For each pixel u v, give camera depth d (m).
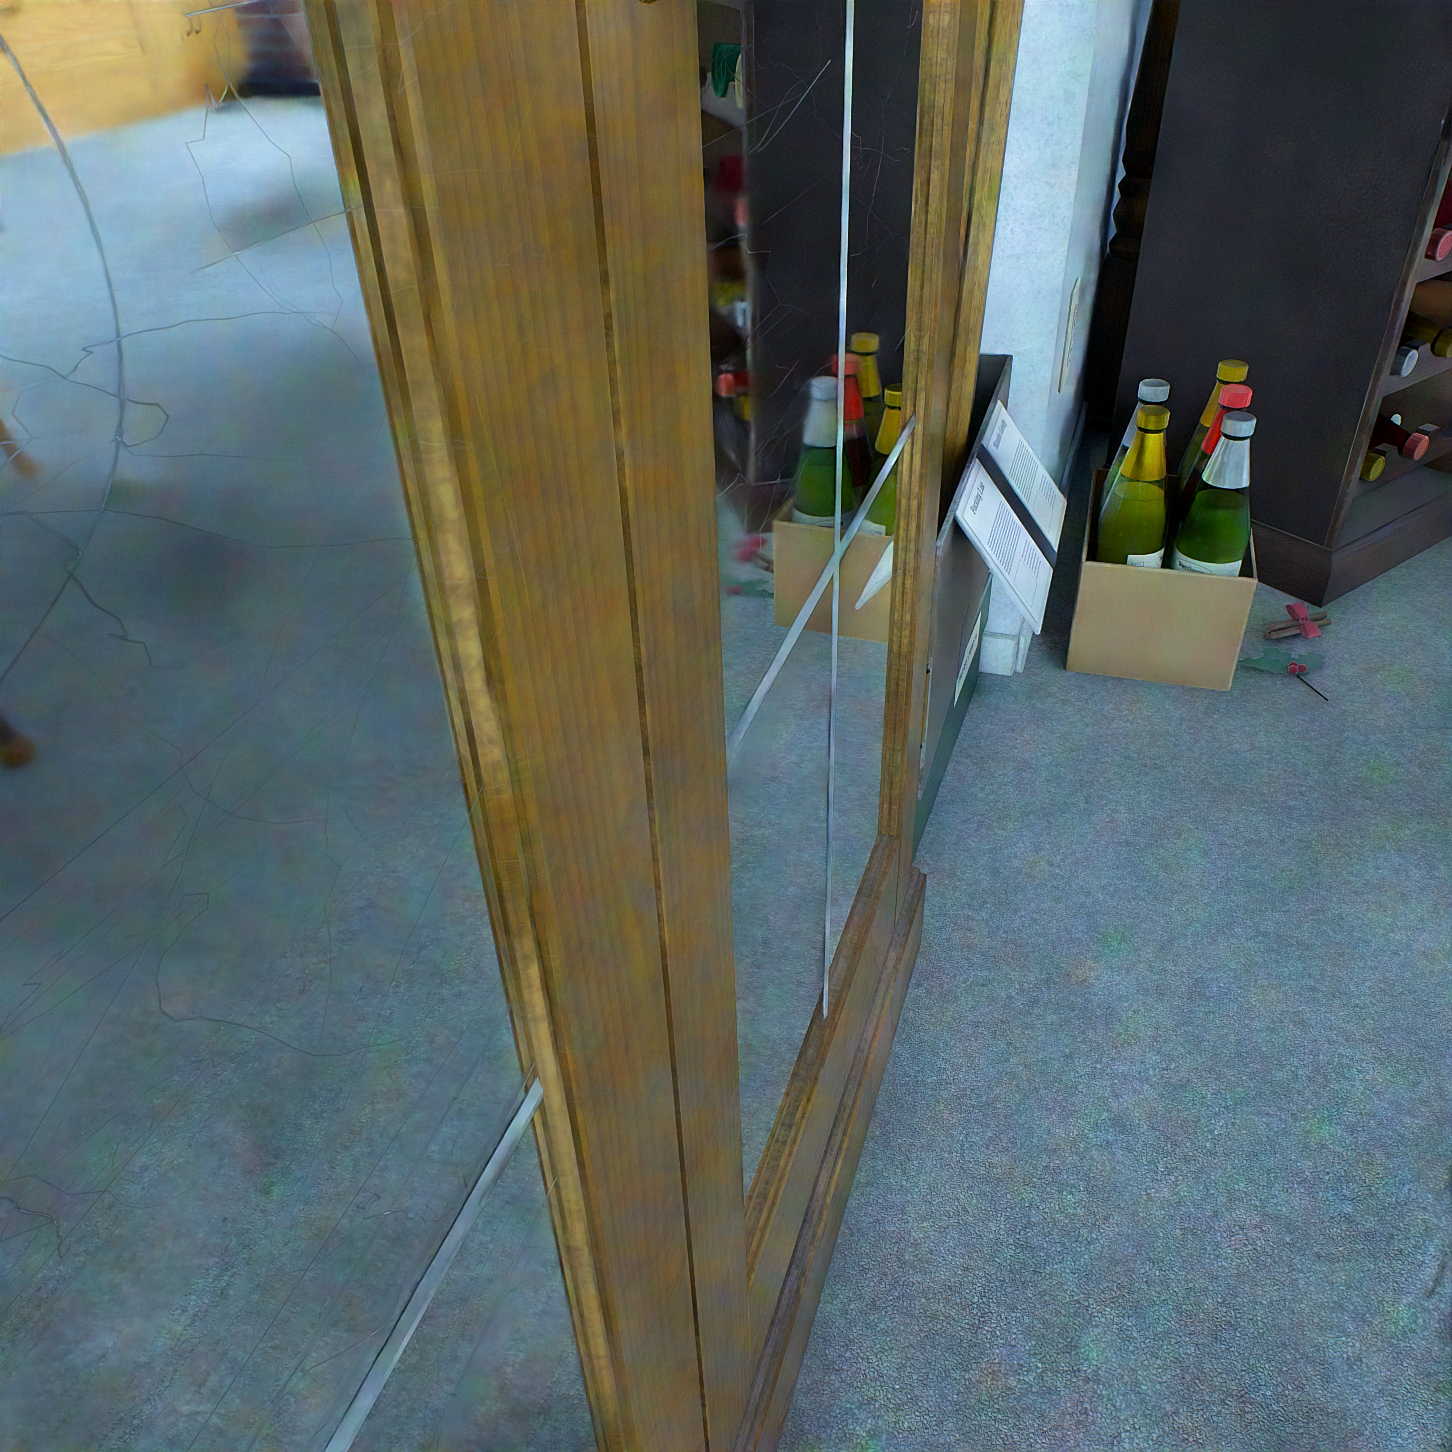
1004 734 1.364
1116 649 1.432
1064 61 1.091
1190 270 1.565
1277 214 1.446
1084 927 1.114
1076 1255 0.852
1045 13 1.075
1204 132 1.481
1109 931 1.109
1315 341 1.465
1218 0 1.409
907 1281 0.839
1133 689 1.432
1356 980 1.053
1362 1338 0.799
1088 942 1.098
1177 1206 0.881
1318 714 1.380
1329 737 1.343
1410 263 1.344
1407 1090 0.958
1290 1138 0.925
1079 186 1.191
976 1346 0.801
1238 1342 0.799
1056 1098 0.960
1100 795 1.271
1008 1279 0.839
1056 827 1.230
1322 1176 0.897
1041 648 1.512
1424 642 1.499
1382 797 1.256
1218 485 1.315
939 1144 0.929
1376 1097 0.953
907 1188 0.899
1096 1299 0.825
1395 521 1.619
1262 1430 0.754
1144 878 1.165
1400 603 1.579
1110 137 1.572
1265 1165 0.906
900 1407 0.771
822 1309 0.825
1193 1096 0.959
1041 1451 0.747
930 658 0.950
